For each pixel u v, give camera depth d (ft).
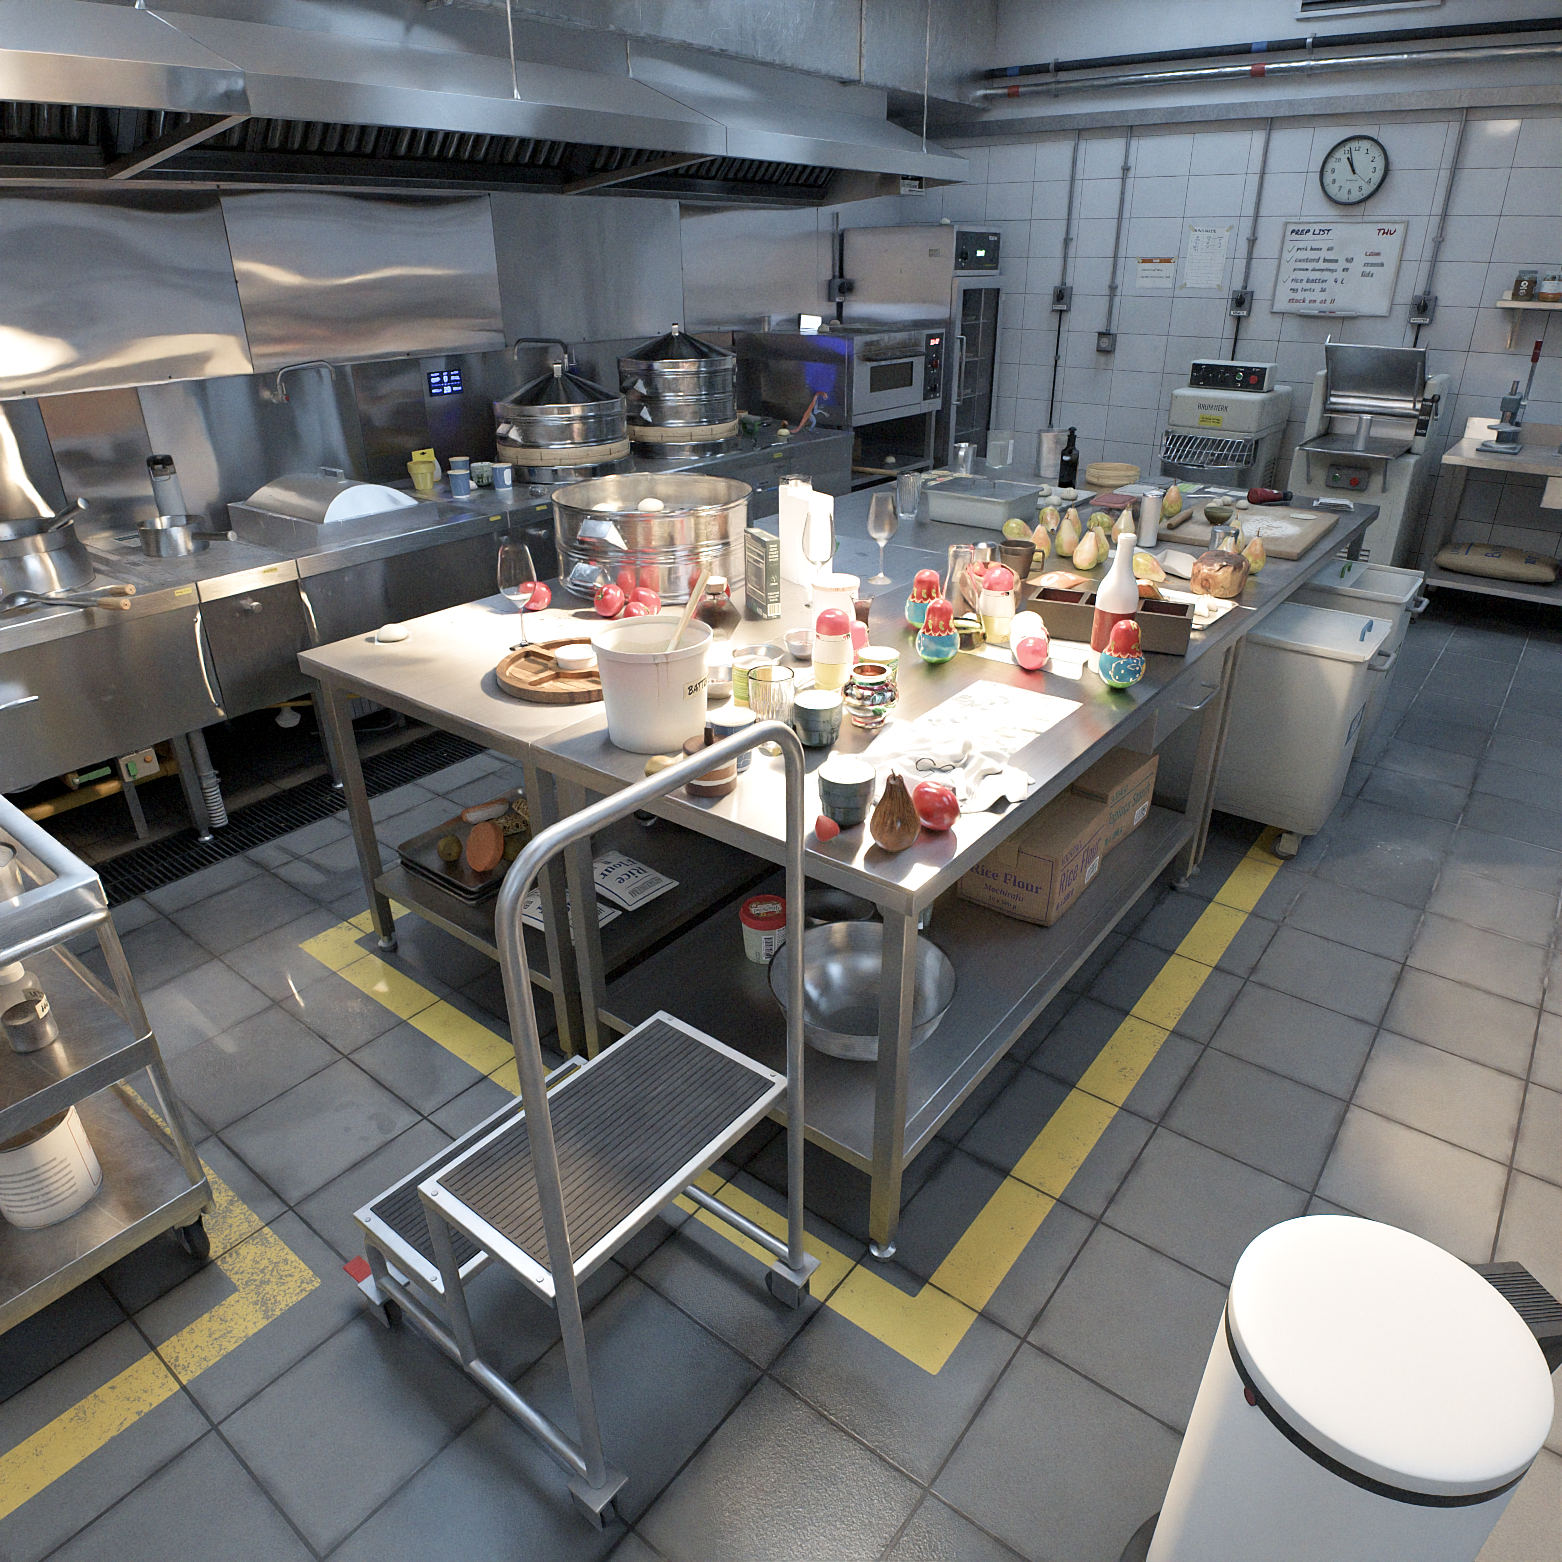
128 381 11.171
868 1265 5.937
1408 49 15.277
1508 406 15.134
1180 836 8.877
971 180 20.127
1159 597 7.647
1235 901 9.269
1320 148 16.453
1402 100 15.436
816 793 5.499
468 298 14.146
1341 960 8.465
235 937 8.890
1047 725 6.263
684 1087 4.962
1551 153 14.698
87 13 8.362
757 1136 6.835
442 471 14.162
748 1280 5.855
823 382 17.528
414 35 10.957
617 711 5.886
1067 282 19.721
